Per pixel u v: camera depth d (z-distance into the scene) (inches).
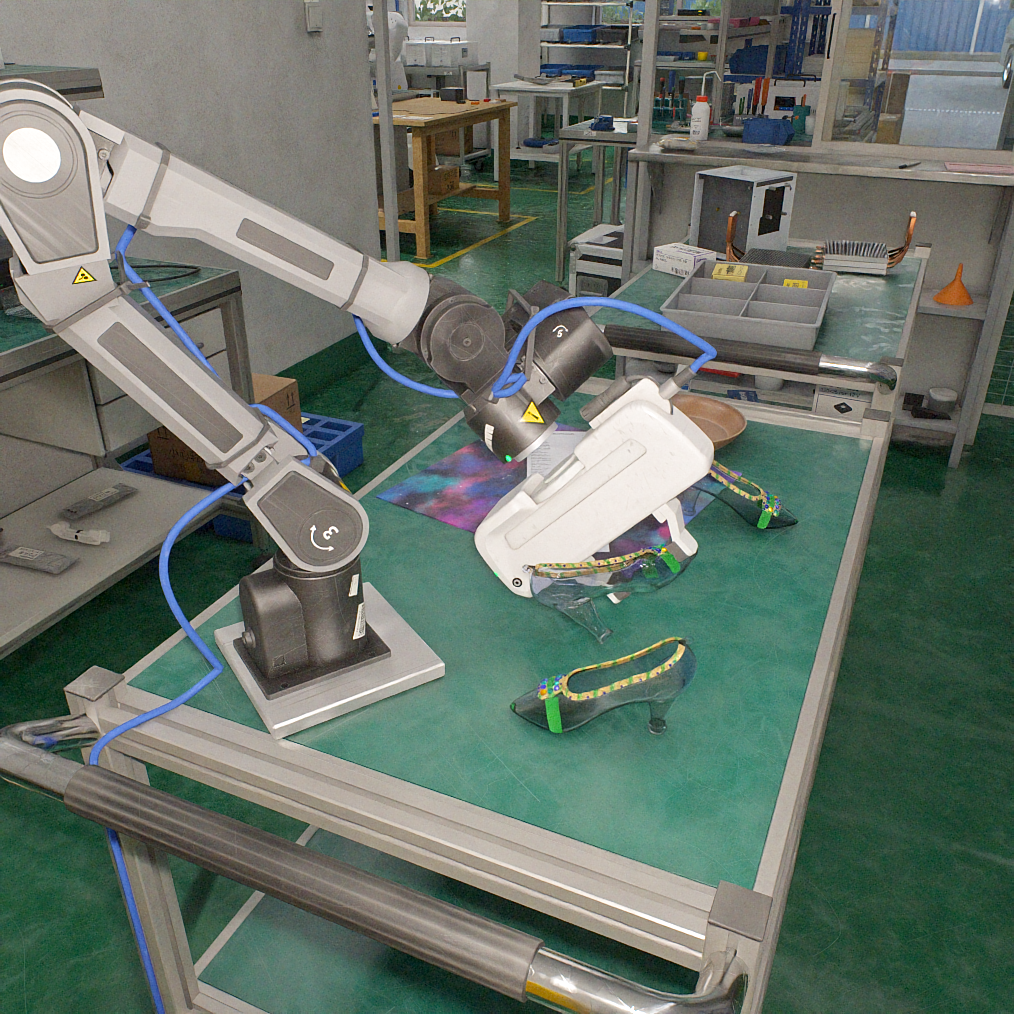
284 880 19.95
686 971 35.24
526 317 26.96
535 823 23.61
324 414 137.95
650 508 27.19
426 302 24.91
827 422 45.26
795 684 28.42
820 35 262.93
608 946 36.16
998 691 83.18
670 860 22.61
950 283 117.32
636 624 31.12
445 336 24.80
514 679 28.59
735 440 44.11
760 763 25.48
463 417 46.43
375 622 30.28
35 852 67.23
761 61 244.06
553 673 28.85
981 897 64.10
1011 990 58.09
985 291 120.55
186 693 26.90
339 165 139.82
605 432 26.61
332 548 25.79
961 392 127.06
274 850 20.37
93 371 74.65
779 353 49.63
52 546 89.25
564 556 28.89
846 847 67.84
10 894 64.08
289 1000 34.18
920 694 82.79
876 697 82.42
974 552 104.08
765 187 71.54
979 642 89.51
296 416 113.94
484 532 29.10
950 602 95.44
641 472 26.77
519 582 29.81
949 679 84.63
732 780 24.93
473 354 25.39
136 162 20.34
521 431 27.07
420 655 28.77
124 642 89.11
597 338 27.14
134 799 21.68
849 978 58.77
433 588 32.98
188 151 111.83
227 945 36.15
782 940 61.12
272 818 70.07
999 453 126.79
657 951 21.20
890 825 69.66
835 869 66.12
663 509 27.39
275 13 120.76
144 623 91.82
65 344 70.94
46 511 95.31
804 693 28.06
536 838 22.78
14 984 58.24
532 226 251.84
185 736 25.89
